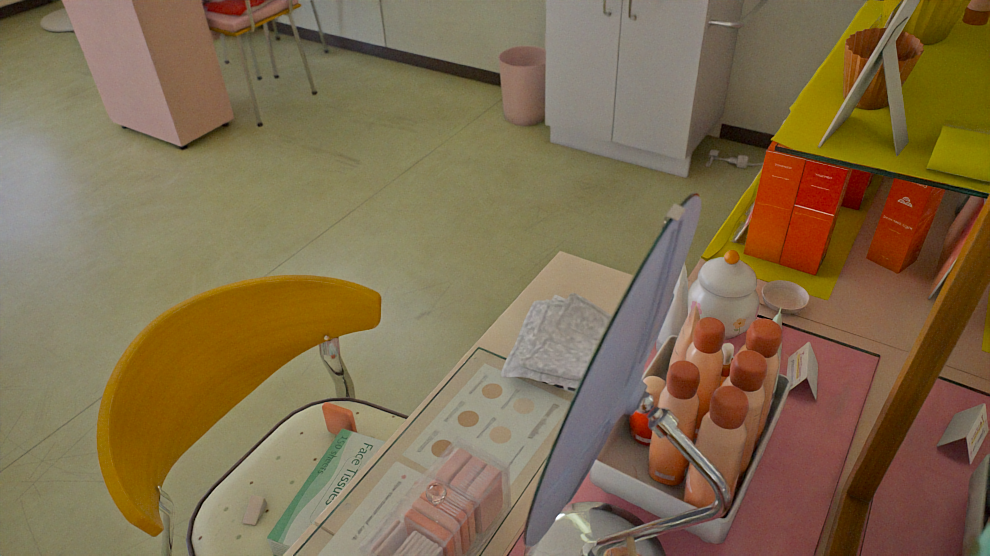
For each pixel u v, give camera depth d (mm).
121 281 2484
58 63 3929
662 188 2798
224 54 3828
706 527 798
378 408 1437
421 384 2073
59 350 2238
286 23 4096
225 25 3049
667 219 511
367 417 1405
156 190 2921
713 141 3054
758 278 1196
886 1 1263
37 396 2097
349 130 3250
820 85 1157
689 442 625
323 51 3943
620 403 606
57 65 3909
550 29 2755
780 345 867
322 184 2912
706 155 2971
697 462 624
